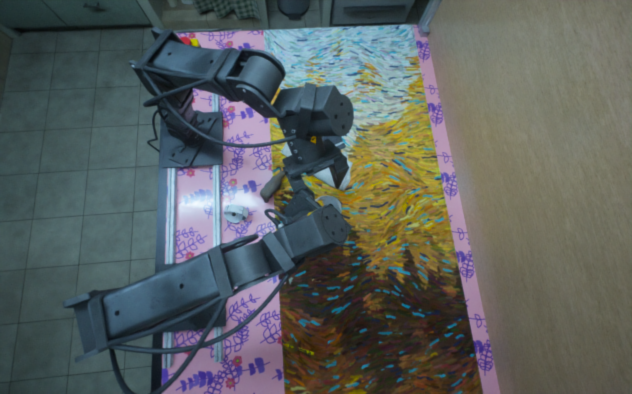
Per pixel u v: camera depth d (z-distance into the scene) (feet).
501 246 2.461
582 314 1.783
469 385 2.623
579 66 1.686
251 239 1.219
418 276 2.822
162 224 2.824
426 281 2.815
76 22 6.126
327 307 2.714
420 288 2.797
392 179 3.038
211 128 2.976
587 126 1.666
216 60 1.317
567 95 1.772
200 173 2.951
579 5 1.659
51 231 5.477
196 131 1.473
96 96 6.153
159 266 2.734
